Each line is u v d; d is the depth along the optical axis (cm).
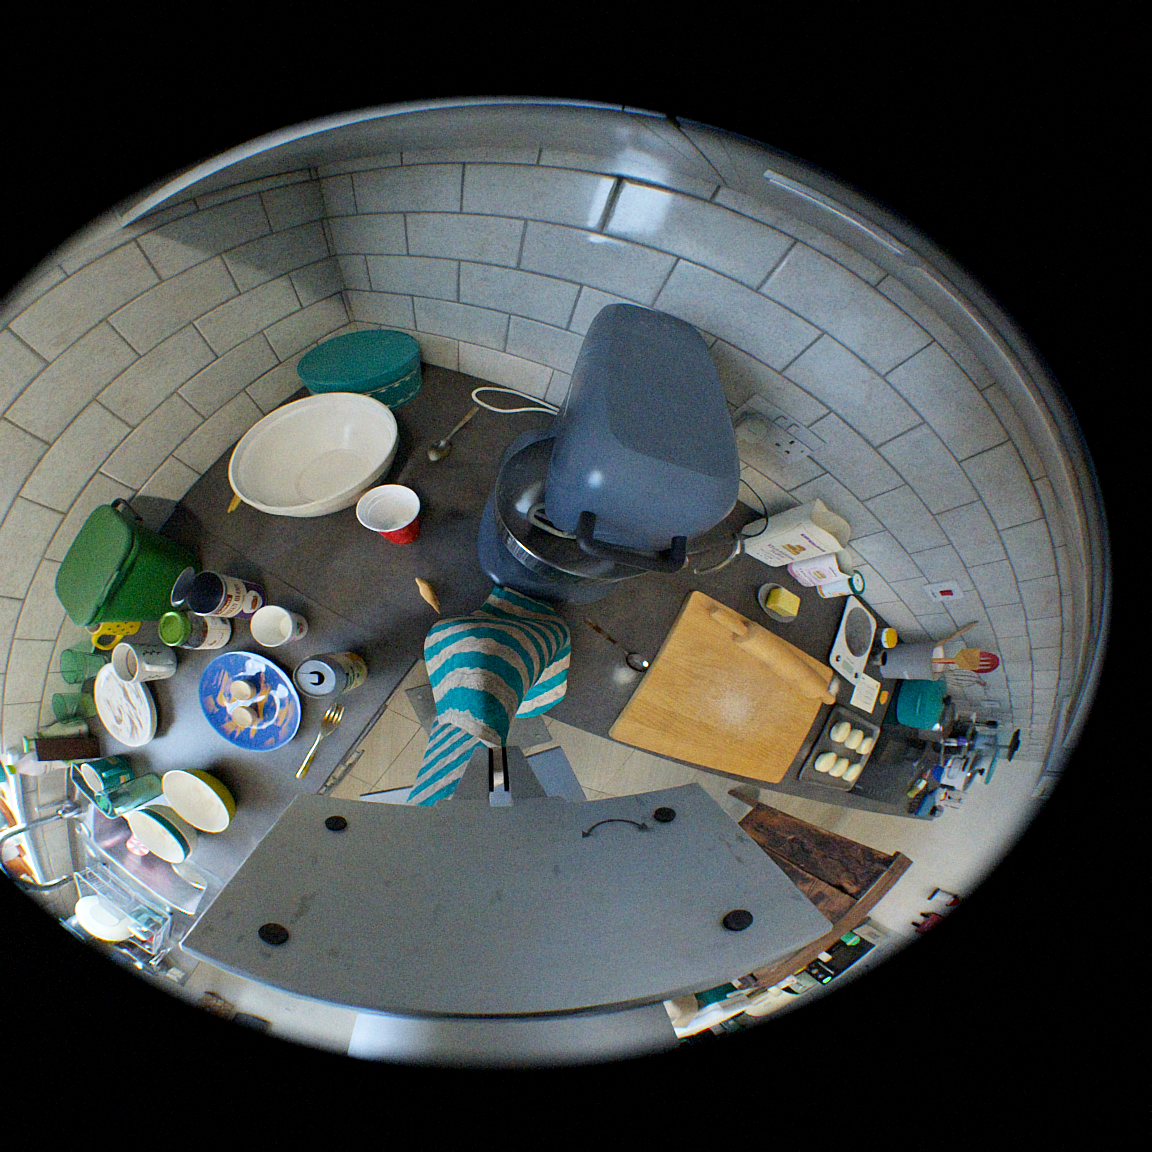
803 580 52.8
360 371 43.8
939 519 25.8
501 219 19.0
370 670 45.0
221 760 38.6
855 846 44.0
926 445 19.5
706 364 20.0
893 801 43.2
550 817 7.1
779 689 47.5
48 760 20.5
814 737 47.6
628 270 22.9
